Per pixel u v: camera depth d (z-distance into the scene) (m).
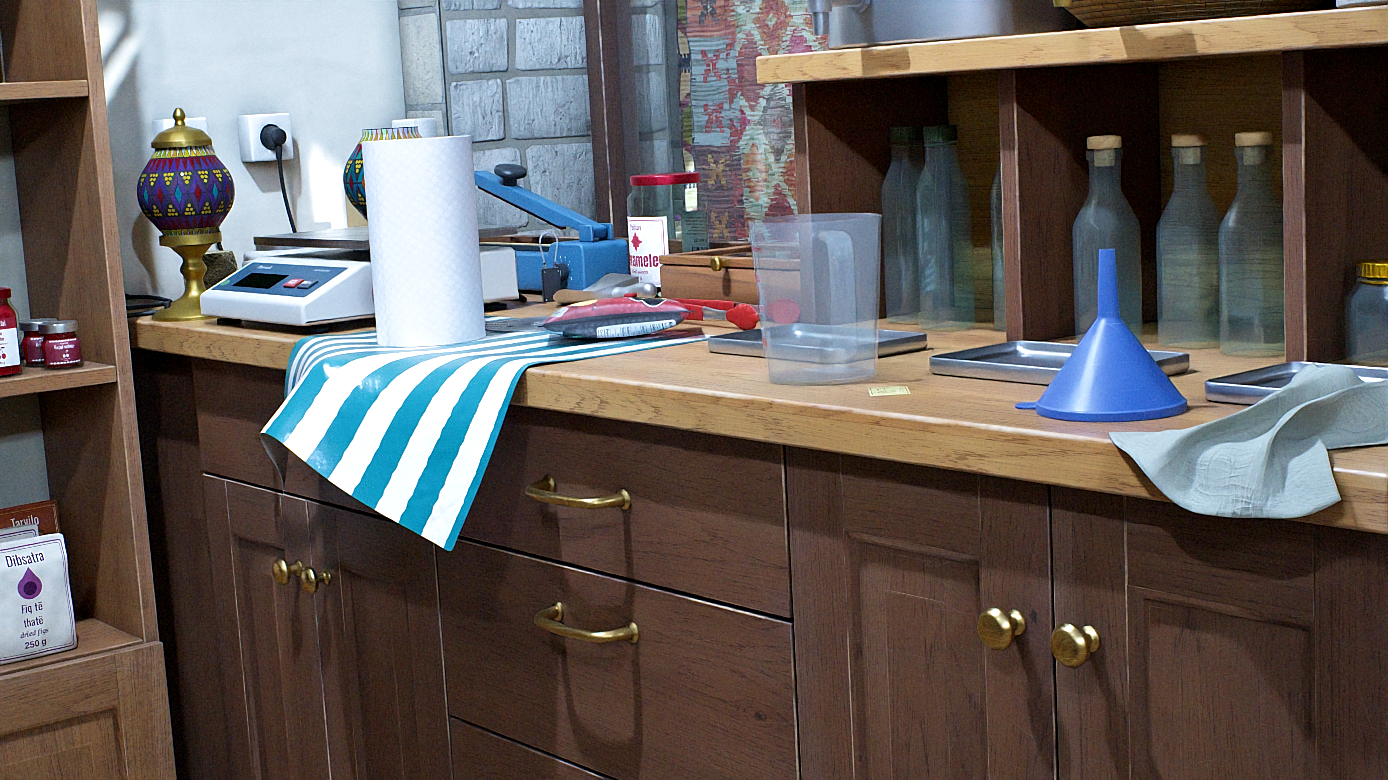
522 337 2.195
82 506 2.749
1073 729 1.470
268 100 3.026
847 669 1.661
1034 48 1.777
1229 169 1.954
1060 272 1.931
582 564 1.951
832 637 1.671
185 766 2.862
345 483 2.004
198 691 2.786
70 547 2.808
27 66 2.684
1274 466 1.263
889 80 2.176
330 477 2.007
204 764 2.806
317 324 2.359
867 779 1.672
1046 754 1.495
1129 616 1.414
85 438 2.704
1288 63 1.630
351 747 2.399
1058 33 1.753
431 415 1.983
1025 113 1.879
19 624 2.550
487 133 3.137
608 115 3.237
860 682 1.659
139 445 2.612
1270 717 1.332
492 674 2.115
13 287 2.787
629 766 1.936
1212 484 1.291
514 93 3.164
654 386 1.774
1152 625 1.407
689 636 1.829
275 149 2.976
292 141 3.058
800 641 1.704
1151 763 1.426
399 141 2.125
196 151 2.622
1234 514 1.267
